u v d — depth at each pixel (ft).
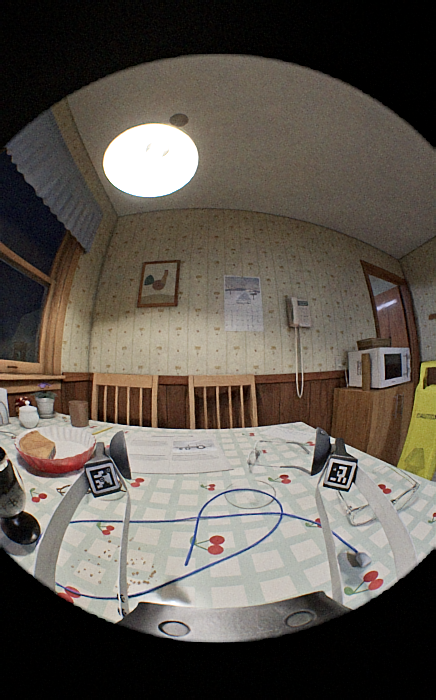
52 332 2.550
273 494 0.823
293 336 4.246
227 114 1.429
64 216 1.959
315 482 0.859
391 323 6.040
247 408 3.980
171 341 4.039
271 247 4.512
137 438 1.691
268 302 4.300
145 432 1.927
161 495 0.816
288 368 4.147
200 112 1.358
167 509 0.693
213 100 1.024
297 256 4.543
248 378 3.705
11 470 0.235
